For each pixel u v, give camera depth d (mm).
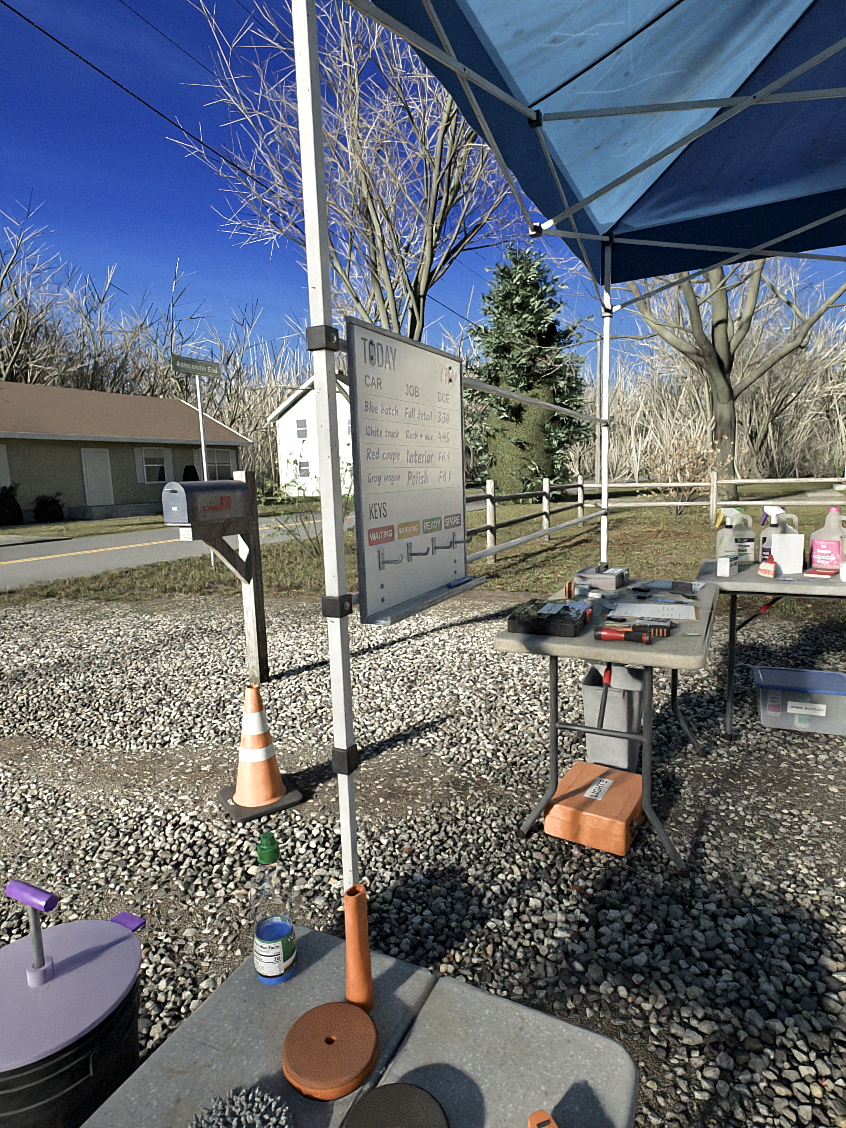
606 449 3864
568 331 23187
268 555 10184
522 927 1759
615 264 3757
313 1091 808
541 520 15662
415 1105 777
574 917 1788
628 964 1623
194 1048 896
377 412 1410
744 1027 1446
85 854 2176
